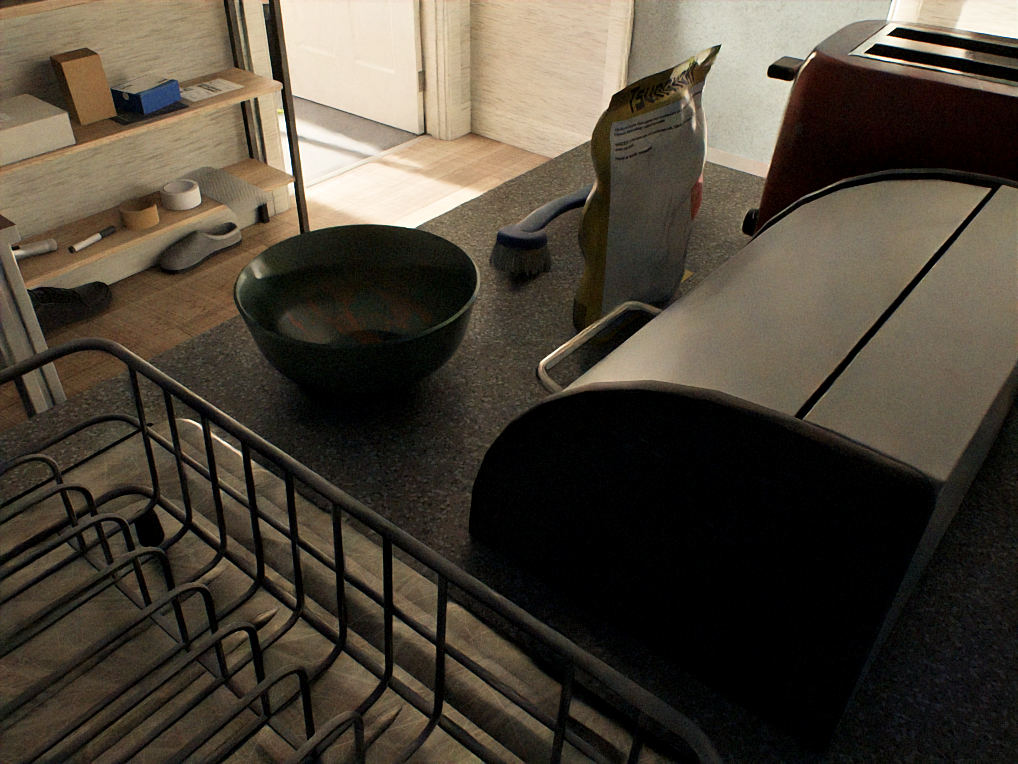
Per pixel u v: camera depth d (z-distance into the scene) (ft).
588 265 2.089
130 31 7.289
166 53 7.615
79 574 1.549
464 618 1.456
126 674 1.388
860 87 1.937
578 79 9.873
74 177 7.406
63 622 1.466
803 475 1.061
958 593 1.536
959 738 1.313
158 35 7.494
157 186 8.057
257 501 1.674
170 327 7.464
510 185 2.878
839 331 1.247
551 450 1.348
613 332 2.181
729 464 1.129
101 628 1.458
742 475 1.124
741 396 1.127
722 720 1.329
